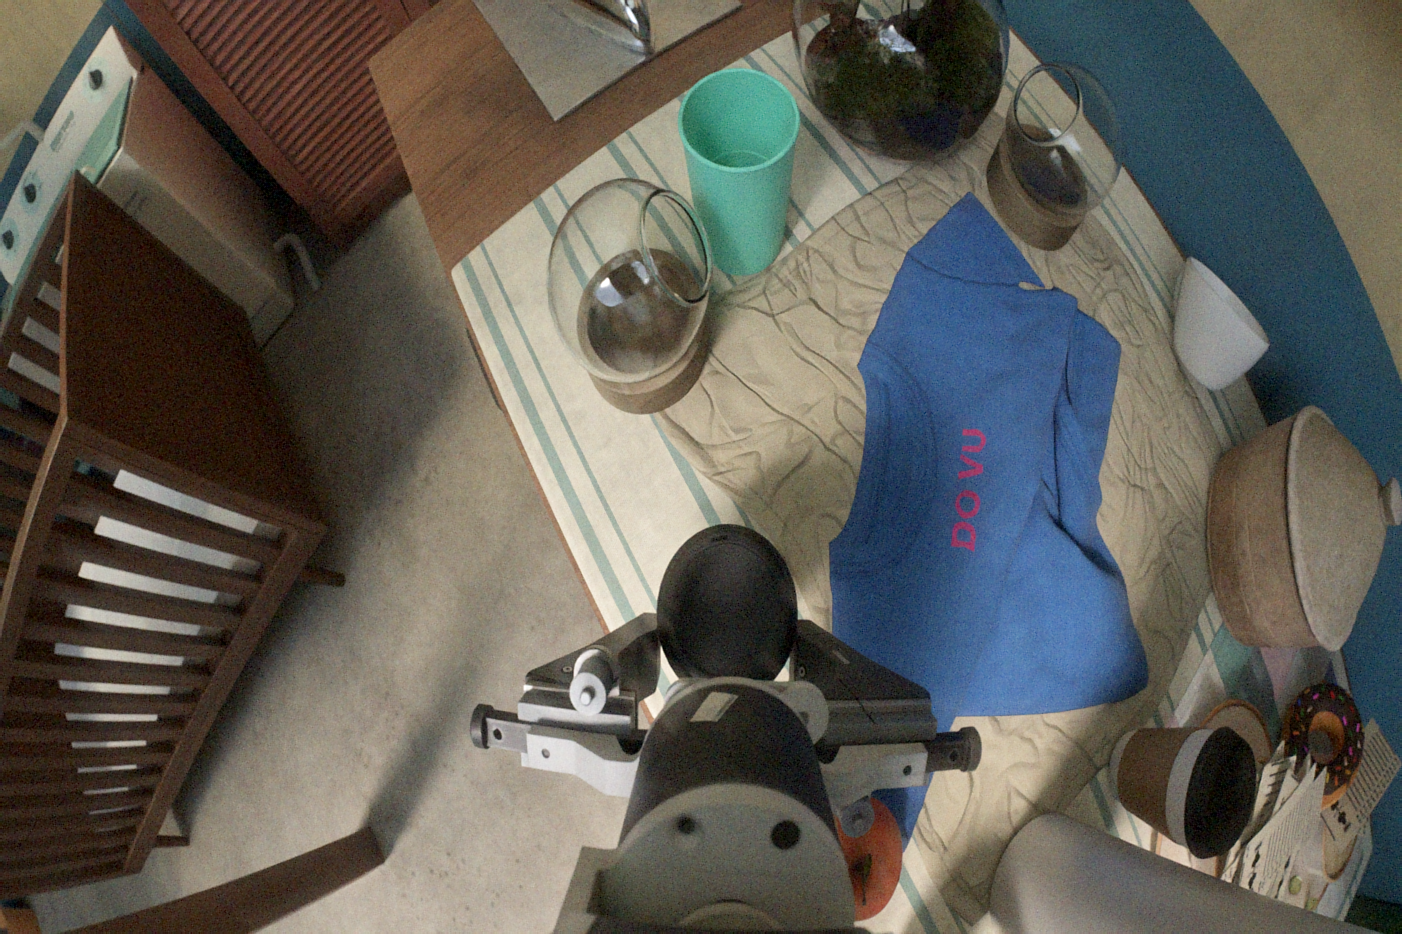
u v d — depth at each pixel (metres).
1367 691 0.214
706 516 0.345
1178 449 0.310
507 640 1.204
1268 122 0.206
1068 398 0.327
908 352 0.348
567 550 0.364
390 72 0.494
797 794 0.102
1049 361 0.317
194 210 0.992
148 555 0.698
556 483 0.360
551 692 0.176
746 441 0.350
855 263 0.367
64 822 0.655
